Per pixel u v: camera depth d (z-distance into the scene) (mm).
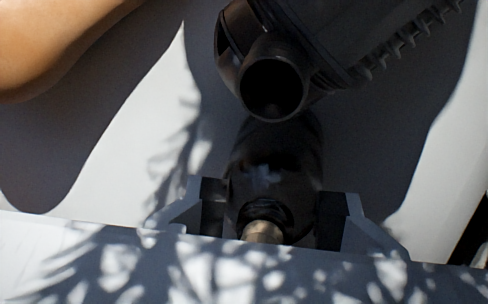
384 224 307
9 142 341
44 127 334
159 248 182
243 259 180
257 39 209
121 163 329
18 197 347
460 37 280
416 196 300
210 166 319
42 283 167
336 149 303
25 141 338
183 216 214
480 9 275
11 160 343
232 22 220
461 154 291
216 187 230
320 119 302
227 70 220
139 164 327
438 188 297
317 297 168
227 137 314
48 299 162
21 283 166
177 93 314
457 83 285
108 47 316
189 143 319
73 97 326
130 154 327
